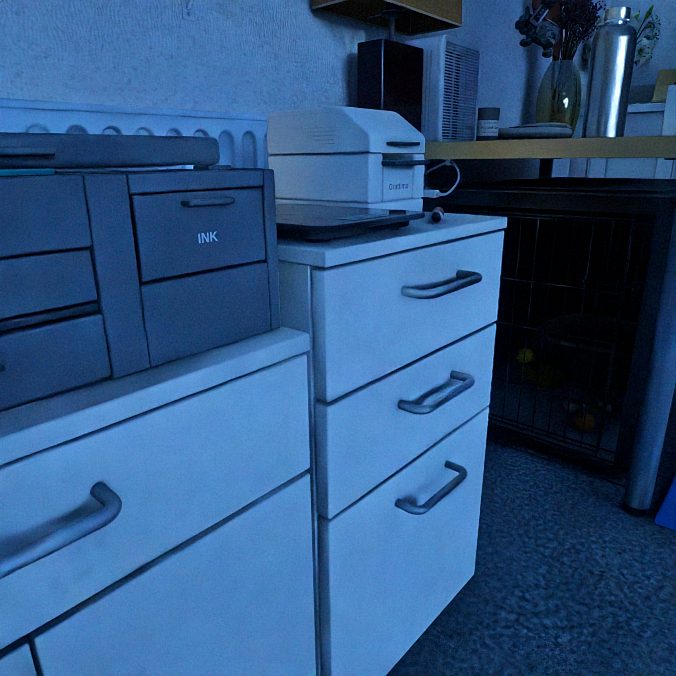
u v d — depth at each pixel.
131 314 0.359
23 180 0.295
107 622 0.365
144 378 0.368
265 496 0.468
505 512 1.112
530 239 1.961
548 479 1.224
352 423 0.519
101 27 0.871
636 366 1.107
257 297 0.440
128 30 0.904
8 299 0.301
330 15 1.236
